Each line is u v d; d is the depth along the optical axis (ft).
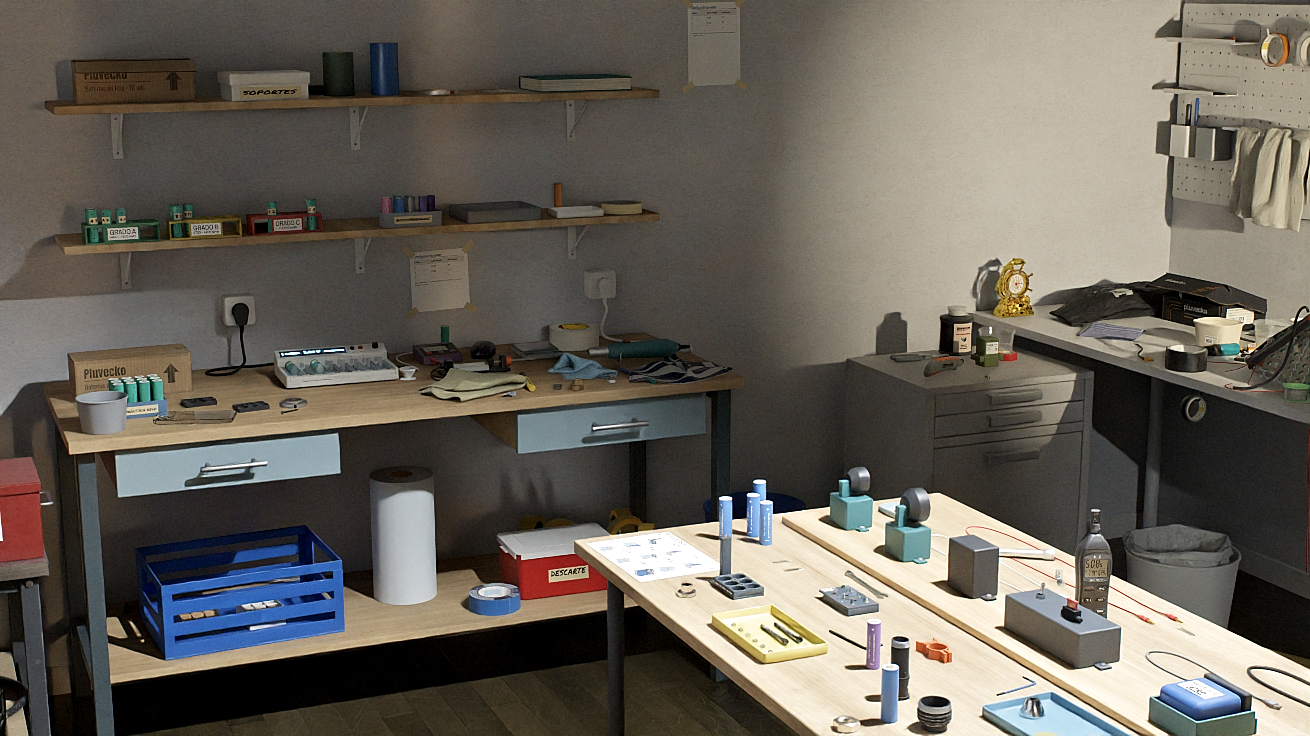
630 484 15.403
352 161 14.000
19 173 13.045
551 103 14.555
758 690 7.559
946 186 16.199
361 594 13.997
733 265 15.501
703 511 15.862
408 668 14.398
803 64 15.388
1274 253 16.024
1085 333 15.382
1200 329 14.823
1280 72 15.672
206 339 13.821
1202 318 14.991
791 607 8.517
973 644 8.035
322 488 14.426
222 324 13.848
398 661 14.548
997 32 16.093
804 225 15.700
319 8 13.668
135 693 13.903
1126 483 17.698
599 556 9.283
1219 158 16.287
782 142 15.455
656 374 13.564
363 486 14.561
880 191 15.937
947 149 16.126
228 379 13.472
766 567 9.102
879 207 15.965
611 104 14.763
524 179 14.591
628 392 13.139
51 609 13.757
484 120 14.359
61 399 12.834
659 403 13.331
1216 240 16.715
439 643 14.943
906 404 14.595
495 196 14.521
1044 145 16.531
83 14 13.005
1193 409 17.221
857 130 15.723
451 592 14.038
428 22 14.023
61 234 13.196
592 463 15.338
